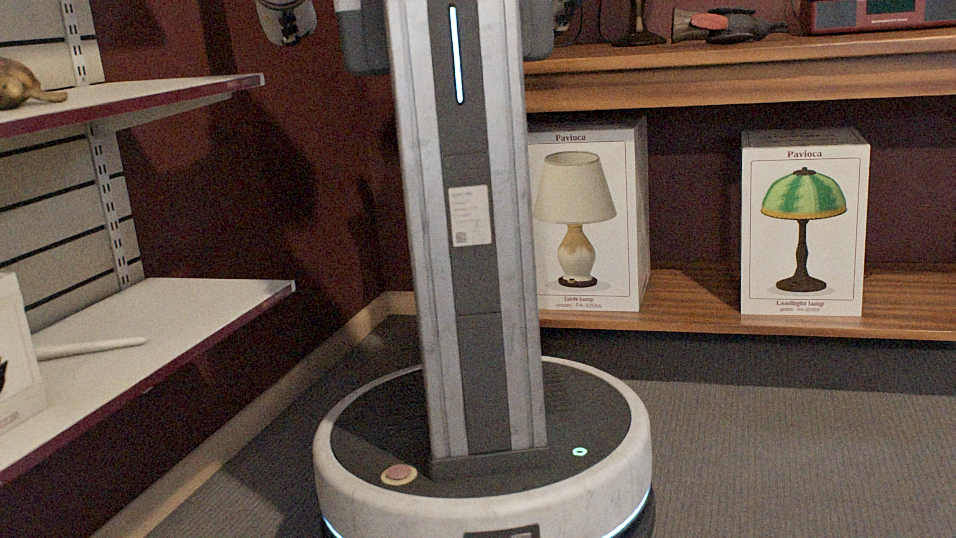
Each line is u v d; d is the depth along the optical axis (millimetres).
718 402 1901
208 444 1761
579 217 1914
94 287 1452
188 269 1709
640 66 1689
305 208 2154
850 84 1618
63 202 1385
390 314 2627
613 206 1885
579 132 1857
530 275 1117
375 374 2199
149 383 1130
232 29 1843
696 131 2218
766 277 1838
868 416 1787
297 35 1462
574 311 1977
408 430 1327
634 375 2069
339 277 2336
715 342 2222
